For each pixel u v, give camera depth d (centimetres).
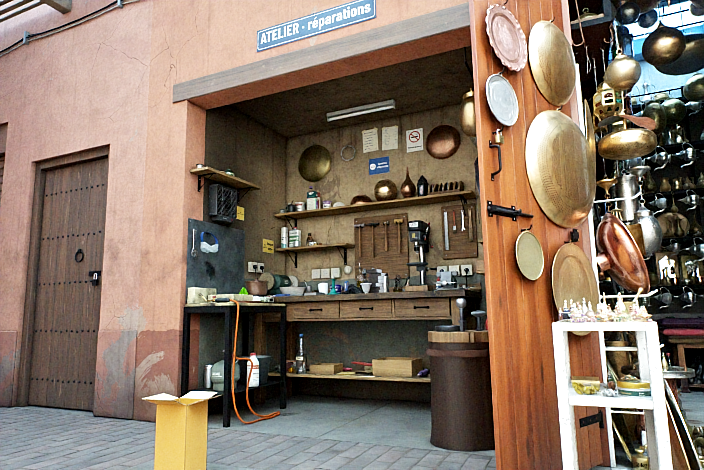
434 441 264.4
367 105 413.8
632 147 261.9
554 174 213.5
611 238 229.7
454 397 258.4
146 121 380.8
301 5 331.2
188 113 365.3
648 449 173.4
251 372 336.5
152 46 389.0
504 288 190.9
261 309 360.1
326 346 440.1
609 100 298.8
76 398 386.6
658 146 479.3
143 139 379.6
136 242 368.3
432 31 286.4
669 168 495.6
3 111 466.0
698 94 437.4
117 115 396.1
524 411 188.7
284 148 483.5
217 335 374.5
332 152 463.8
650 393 153.6
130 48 400.0
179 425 213.2
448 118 419.2
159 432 215.8
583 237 238.9
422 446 262.9
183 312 344.8
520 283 198.2
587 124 253.6
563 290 213.5
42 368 408.2
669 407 150.3
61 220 422.8
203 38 366.3
